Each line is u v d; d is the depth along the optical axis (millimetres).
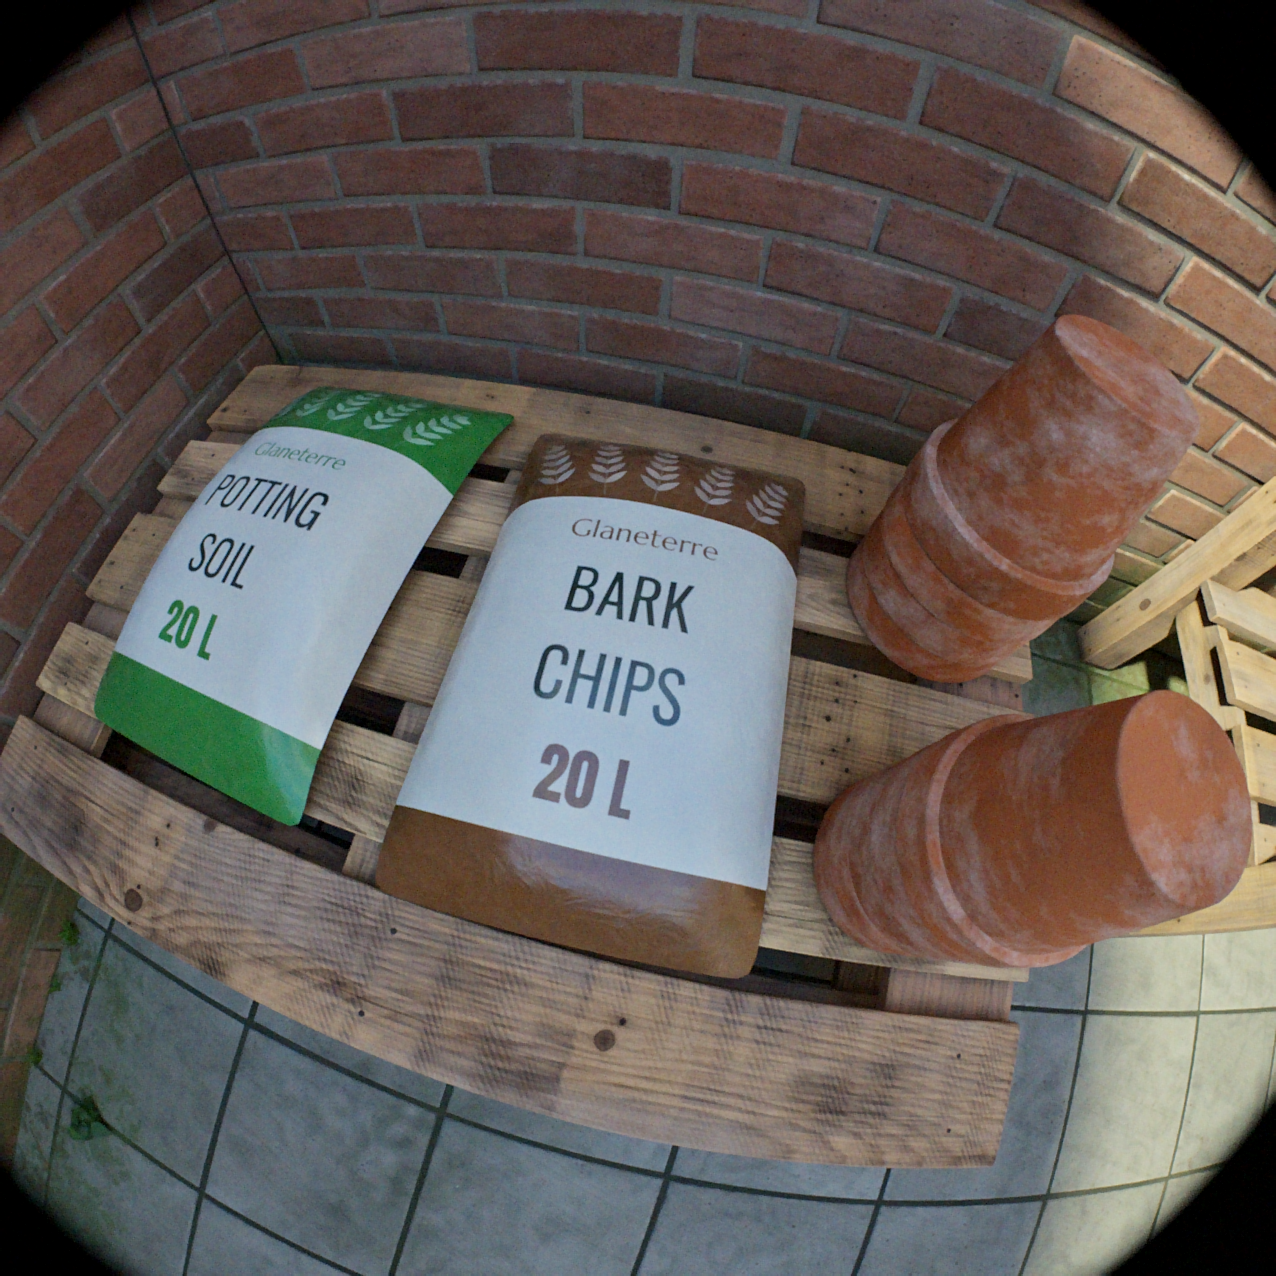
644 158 474
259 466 531
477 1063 386
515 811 404
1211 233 302
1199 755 183
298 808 461
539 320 704
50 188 360
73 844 443
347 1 336
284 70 408
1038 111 301
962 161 375
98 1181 454
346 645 502
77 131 349
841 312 577
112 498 628
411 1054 387
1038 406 306
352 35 374
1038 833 218
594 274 622
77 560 597
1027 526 349
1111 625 790
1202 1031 554
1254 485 503
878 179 423
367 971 416
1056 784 215
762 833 431
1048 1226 451
